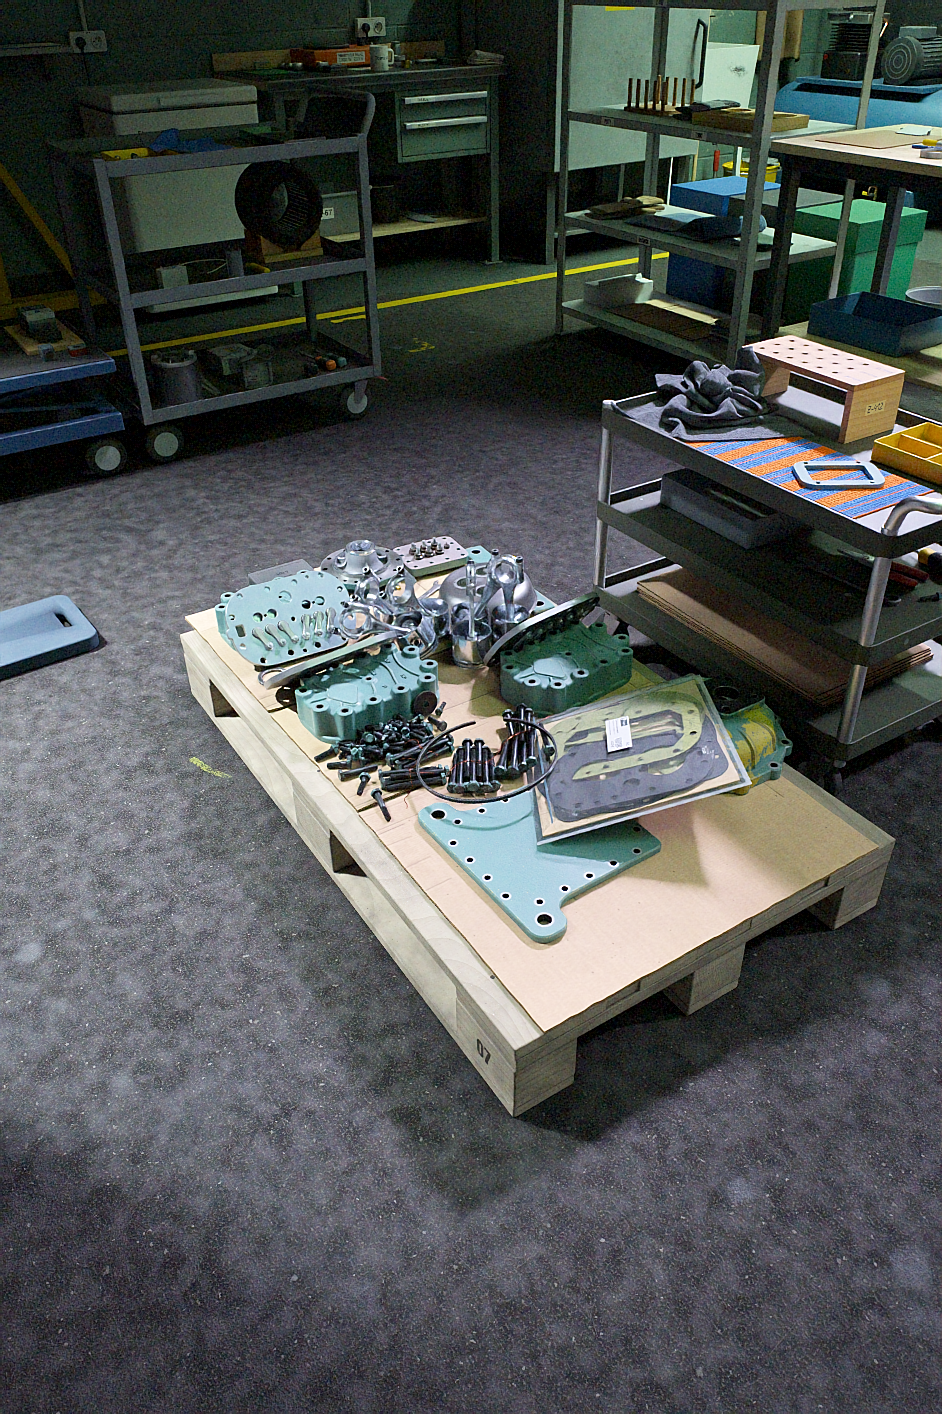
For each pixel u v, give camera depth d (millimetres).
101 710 2201
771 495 1737
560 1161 1359
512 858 1580
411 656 1959
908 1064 1469
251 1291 1233
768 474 1807
